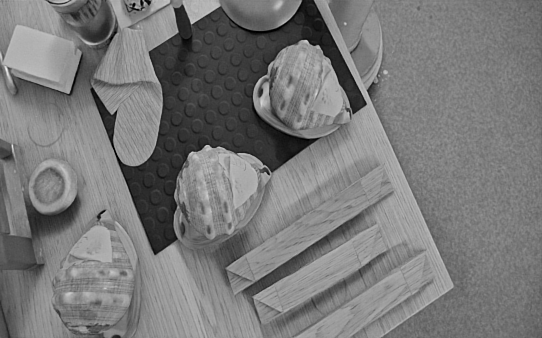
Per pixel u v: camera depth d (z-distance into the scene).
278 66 0.597
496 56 1.677
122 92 0.658
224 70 0.673
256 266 0.601
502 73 1.664
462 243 1.532
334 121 0.627
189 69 0.672
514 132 1.618
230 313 0.606
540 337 1.475
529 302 1.497
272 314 0.594
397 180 0.649
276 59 0.612
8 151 0.611
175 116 0.657
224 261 0.620
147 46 0.683
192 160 0.562
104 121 0.653
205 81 0.669
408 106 1.628
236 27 0.688
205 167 0.552
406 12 1.706
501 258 1.525
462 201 1.562
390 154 0.657
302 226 0.614
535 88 1.654
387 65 1.659
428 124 1.616
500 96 1.645
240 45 0.682
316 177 0.647
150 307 0.606
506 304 1.494
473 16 1.709
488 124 1.622
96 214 0.629
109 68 0.656
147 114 0.654
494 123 1.623
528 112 1.634
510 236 1.541
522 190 1.575
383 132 0.664
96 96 0.660
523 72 1.666
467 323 1.479
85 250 0.539
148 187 0.634
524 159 1.598
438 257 0.628
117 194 0.636
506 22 1.707
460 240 1.534
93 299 0.520
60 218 0.627
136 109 0.655
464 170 1.584
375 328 0.607
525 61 1.676
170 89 0.665
